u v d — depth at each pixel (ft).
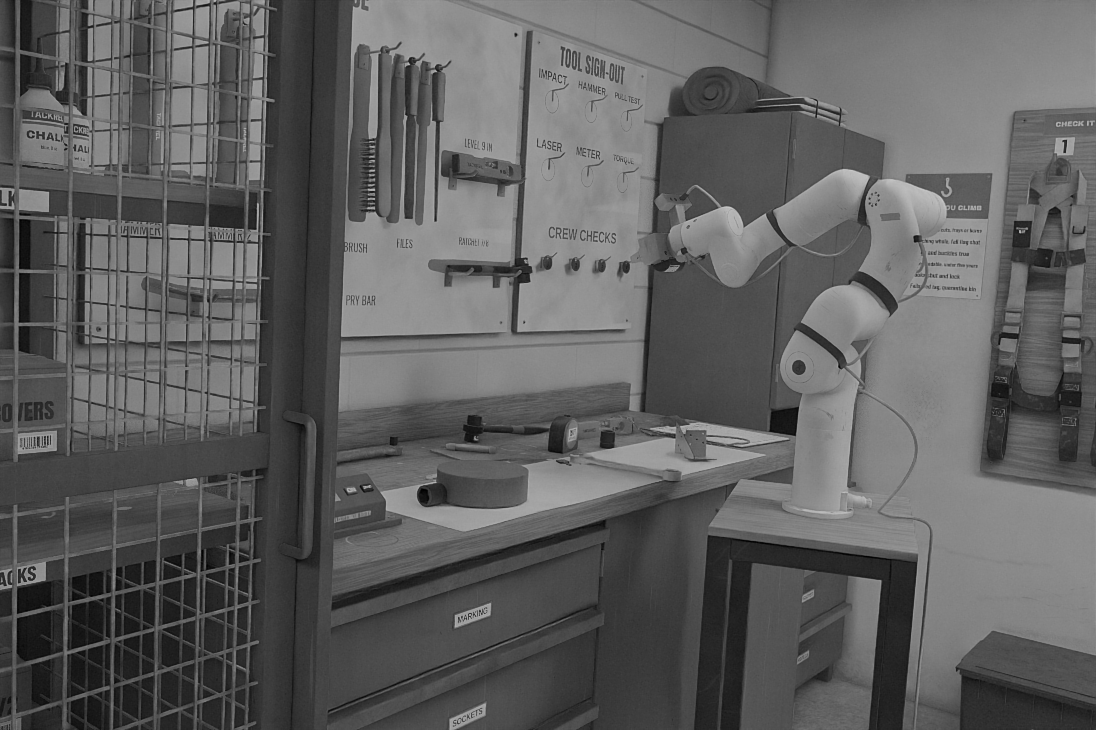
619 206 9.434
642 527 6.671
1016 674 9.036
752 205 9.326
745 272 6.491
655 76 9.805
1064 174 9.695
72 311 5.092
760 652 8.318
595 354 9.490
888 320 10.851
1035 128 9.842
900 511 6.227
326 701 4.104
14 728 3.268
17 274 3.131
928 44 10.482
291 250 3.901
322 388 3.947
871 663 11.121
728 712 6.974
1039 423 9.928
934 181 10.494
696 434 7.546
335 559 4.566
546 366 8.923
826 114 9.702
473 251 7.935
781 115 9.118
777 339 9.237
